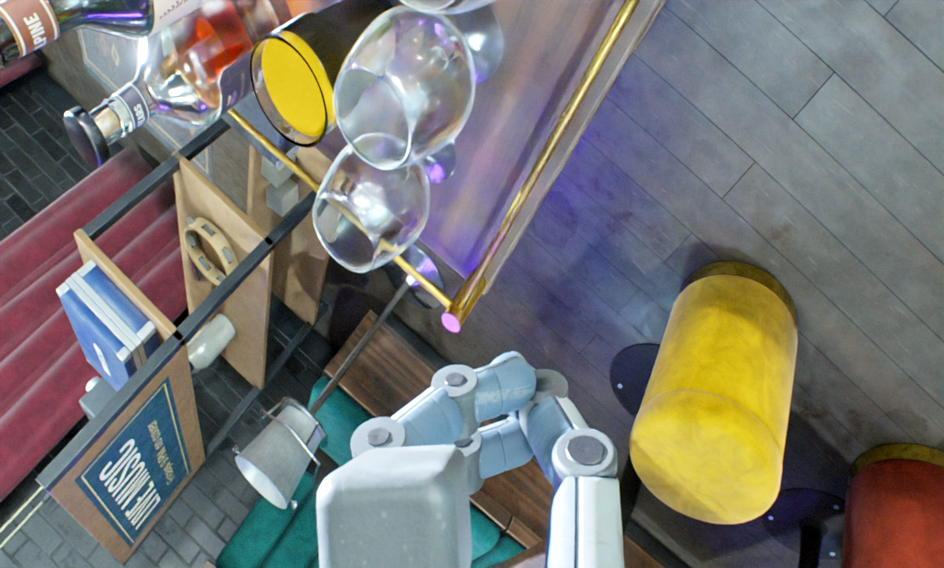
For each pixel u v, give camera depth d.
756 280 1.296
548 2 0.400
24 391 1.964
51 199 2.494
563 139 0.459
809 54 1.012
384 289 2.202
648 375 1.707
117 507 1.459
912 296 1.151
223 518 2.176
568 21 0.401
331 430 2.031
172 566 2.023
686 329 1.265
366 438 0.170
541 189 0.500
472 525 1.909
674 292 1.500
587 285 1.650
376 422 0.176
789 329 1.254
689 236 1.381
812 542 1.635
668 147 1.281
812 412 1.468
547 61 0.428
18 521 1.889
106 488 1.332
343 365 1.781
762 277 1.304
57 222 2.267
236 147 2.200
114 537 1.553
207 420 2.330
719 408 1.069
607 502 0.157
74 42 2.448
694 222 1.352
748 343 1.172
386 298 2.229
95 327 1.283
